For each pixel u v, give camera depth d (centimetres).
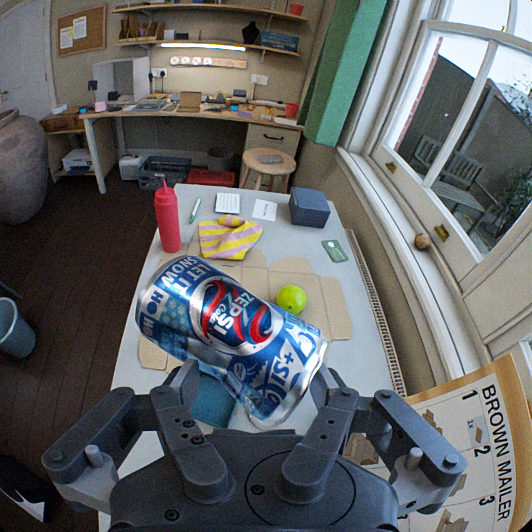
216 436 7.3
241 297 14.3
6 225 144.4
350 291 63.4
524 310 31.3
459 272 52.5
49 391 84.7
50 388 85.9
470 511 12.3
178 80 173.8
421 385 50.4
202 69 168.7
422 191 68.1
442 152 58.3
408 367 56.8
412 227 70.2
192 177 191.3
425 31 52.3
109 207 178.7
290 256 67.8
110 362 104.6
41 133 128.7
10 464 45.1
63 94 159.6
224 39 150.0
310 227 78.5
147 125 202.8
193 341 13.4
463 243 51.7
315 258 69.4
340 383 11.8
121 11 105.2
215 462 5.2
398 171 80.5
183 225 69.4
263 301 15.6
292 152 173.5
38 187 143.7
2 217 128.0
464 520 11.9
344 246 75.3
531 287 30.3
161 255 60.8
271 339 12.5
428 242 59.5
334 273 66.8
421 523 16.3
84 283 130.1
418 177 71.7
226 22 138.6
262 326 12.9
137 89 150.6
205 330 12.8
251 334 12.6
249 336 12.6
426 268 58.0
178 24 135.3
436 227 59.4
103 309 122.4
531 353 29.3
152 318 13.5
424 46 56.7
